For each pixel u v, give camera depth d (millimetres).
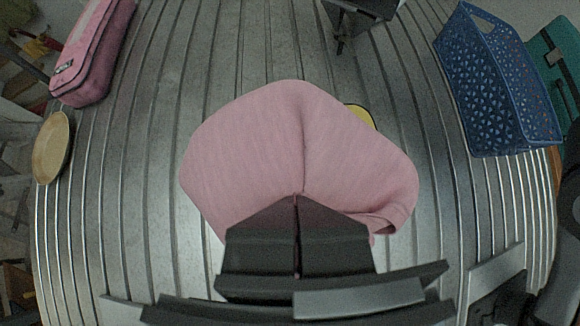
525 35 514
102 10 236
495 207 250
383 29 324
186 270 228
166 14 330
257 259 66
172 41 309
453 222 245
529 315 109
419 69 304
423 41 323
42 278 199
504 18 603
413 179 183
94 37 227
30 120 731
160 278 223
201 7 331
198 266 230
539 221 244
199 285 224
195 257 233
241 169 186
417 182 183
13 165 947
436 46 315
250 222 83
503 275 207
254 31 312
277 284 55
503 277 206
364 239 69
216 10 328
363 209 195
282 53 301
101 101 282
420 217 248
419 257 235
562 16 173
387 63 303
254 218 89
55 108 281
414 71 302
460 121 284
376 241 241
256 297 58
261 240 70
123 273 222
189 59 299
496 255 224
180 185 233
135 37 321
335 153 170
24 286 572
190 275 227
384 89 291
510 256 214
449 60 286
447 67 296
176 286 224
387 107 284
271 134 196
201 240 238
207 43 306
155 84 288
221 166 187
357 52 306
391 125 277
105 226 235
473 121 255
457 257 233
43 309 181
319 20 330
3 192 278
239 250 69
